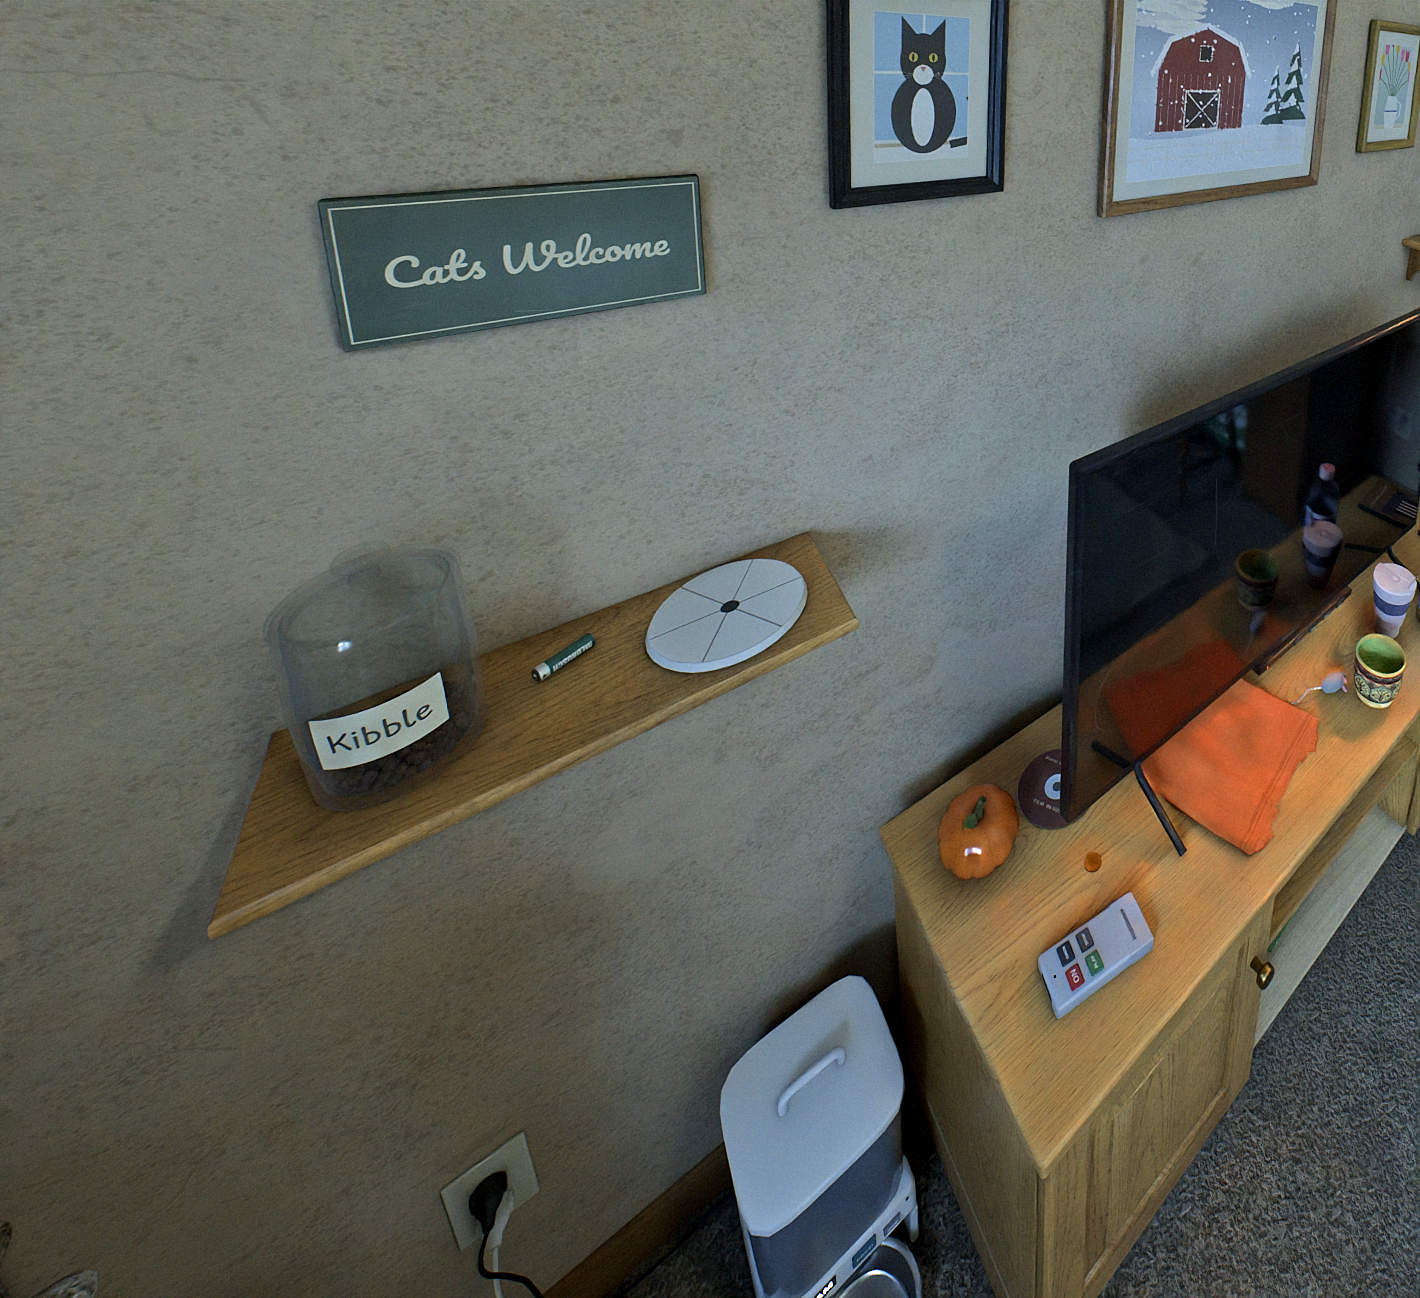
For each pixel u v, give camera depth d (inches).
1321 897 49.54
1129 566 35.17
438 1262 26.37
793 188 30.29
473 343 23.38
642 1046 31.24
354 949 23.23
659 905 30.86
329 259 20.09
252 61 18.77
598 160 25.13
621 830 29.21
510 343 24.12
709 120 27.52
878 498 35.72
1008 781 39.69
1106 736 36.37
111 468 18.01
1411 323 53.51
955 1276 33.19
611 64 24.92
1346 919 50.86
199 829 20.12
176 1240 20.75
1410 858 55.43
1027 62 37.59
